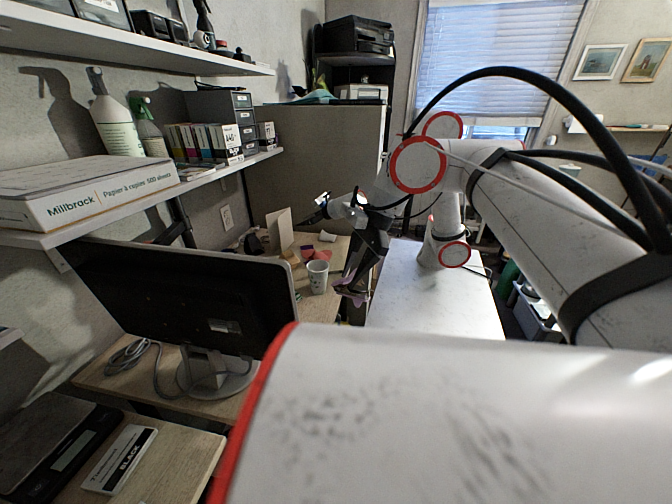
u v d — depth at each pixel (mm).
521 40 2152
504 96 2371
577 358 79
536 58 2188
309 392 64
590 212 184
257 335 468
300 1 1762
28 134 522
